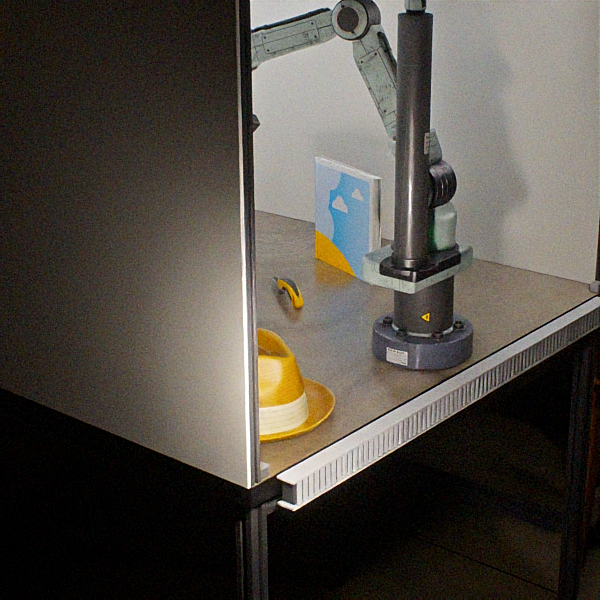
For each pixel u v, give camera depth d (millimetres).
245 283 1512
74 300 1738
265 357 1743
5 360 1891
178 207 1548
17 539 2880
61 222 1711
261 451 1706
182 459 1674
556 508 3010
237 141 1452
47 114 1669
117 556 2807
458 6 2419
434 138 1949
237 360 1551
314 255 2574
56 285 1756
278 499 1682
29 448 2841
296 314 2232
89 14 1562
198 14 1440
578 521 2513
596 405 2646
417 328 1995
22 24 1654
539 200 2414
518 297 2316
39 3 1620
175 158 1528
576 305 2273
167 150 1534
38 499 3063
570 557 2537
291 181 2824
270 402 1741
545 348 2138
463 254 1985
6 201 1782
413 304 1984
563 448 3322
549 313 2232
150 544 2856
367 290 2358
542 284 2389
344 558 2795
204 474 1661
